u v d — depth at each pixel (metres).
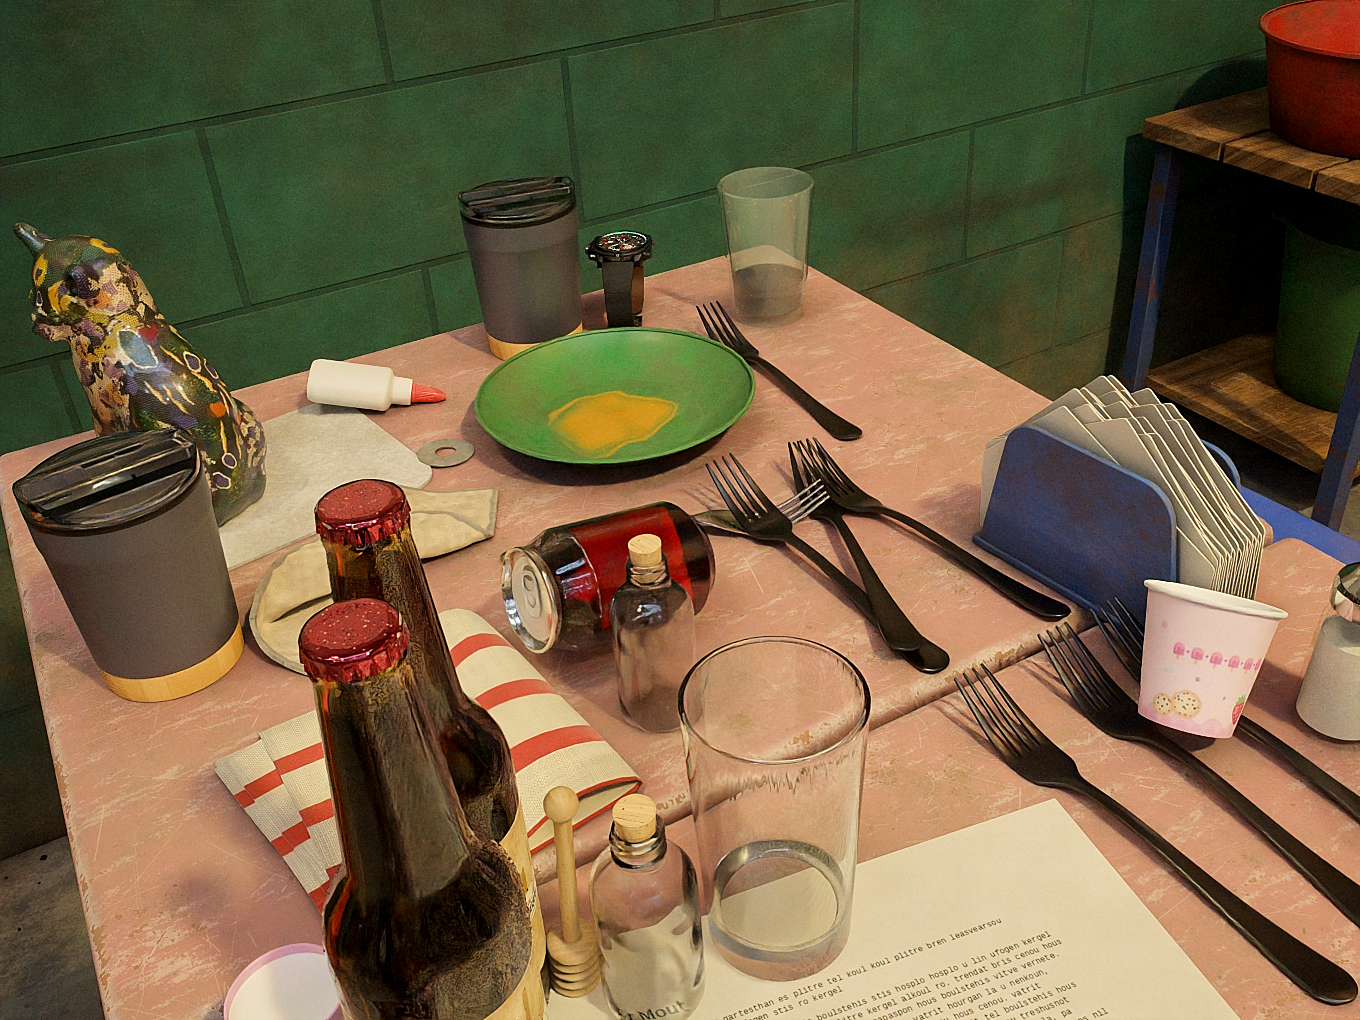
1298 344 1.944
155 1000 0.507
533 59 1.402
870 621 0.680
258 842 0.574
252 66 1.264
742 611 0.693
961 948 0.504
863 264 1.772
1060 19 1.745
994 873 0.534
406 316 1.469
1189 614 0.562
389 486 0.373
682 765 0.598
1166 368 2.102
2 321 1.259
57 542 0.597
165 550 0.614
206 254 1.326
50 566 0.617
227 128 1.279
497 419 0.853
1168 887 0.524
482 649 0.632
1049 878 0.530
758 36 1.527
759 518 0.754
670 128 1.525
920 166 1.742
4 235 1.224
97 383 0.754
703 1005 0.490
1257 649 0.561
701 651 0.667
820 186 1.674
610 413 0.878
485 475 0.828
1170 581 0.621
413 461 0.844
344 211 1.376
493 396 0.874
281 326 1.401
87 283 0.727
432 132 1.384
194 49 1.231
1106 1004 0.480
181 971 0.518
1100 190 1.937
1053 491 0.665
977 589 0.697
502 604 0.711
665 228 1.586
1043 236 1.922
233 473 0.774
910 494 0.780
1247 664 0.561
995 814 0.562
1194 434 0.628
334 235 1.383
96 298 0.735
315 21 1.274
